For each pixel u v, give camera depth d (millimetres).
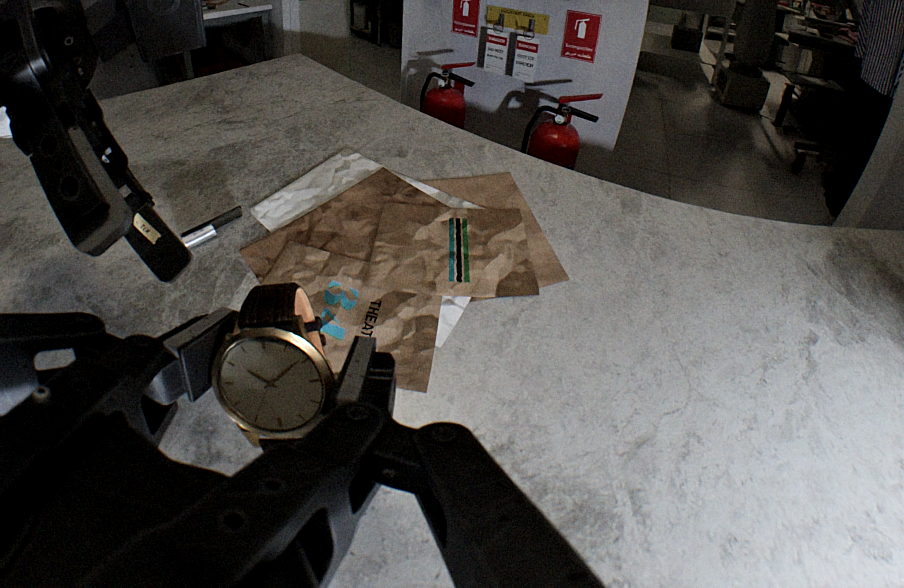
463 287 307
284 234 367
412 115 752
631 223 386
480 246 375
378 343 227
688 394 91
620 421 95
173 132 548
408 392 170
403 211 440
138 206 101
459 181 521
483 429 124
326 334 229
